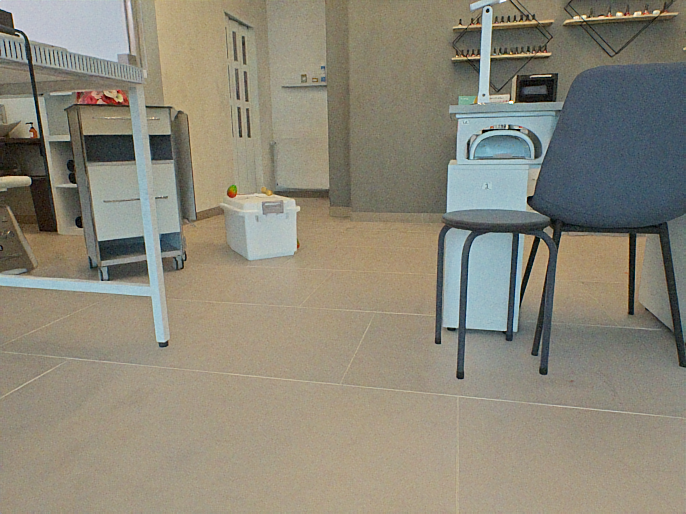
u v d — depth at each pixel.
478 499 0.928
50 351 1.635
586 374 1.416
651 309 1.851
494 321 1.694
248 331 1.783
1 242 2.552
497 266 1.648
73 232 3.827
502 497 0.932
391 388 1.353
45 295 2.258
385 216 4.168
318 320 1.883
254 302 2.111
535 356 1.539
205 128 4.501
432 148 3.962
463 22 3.701
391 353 1.578
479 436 1.126
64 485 0.984
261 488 0.967
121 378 1.436
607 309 1.955
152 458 1.065
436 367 1.475
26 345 1.688
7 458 1.073
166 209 2.561
